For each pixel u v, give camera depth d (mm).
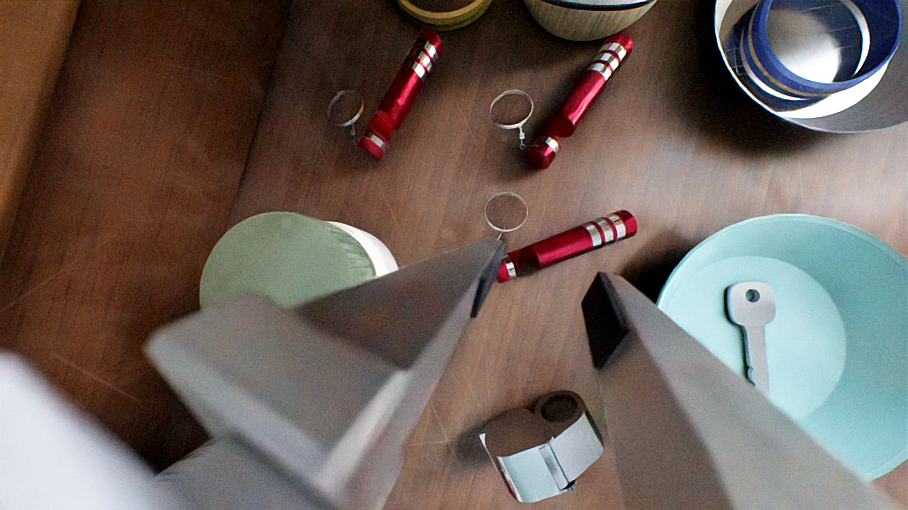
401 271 53
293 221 83
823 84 111
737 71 123
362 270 88
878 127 105
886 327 108
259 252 84
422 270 55
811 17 121
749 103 117
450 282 53
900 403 104
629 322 53
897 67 116
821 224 104
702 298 120
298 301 83
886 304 107
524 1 126
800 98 118
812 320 117
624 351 51
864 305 111
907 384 104
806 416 115
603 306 65
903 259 101
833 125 112
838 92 114
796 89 114
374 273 101
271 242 84
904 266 101
